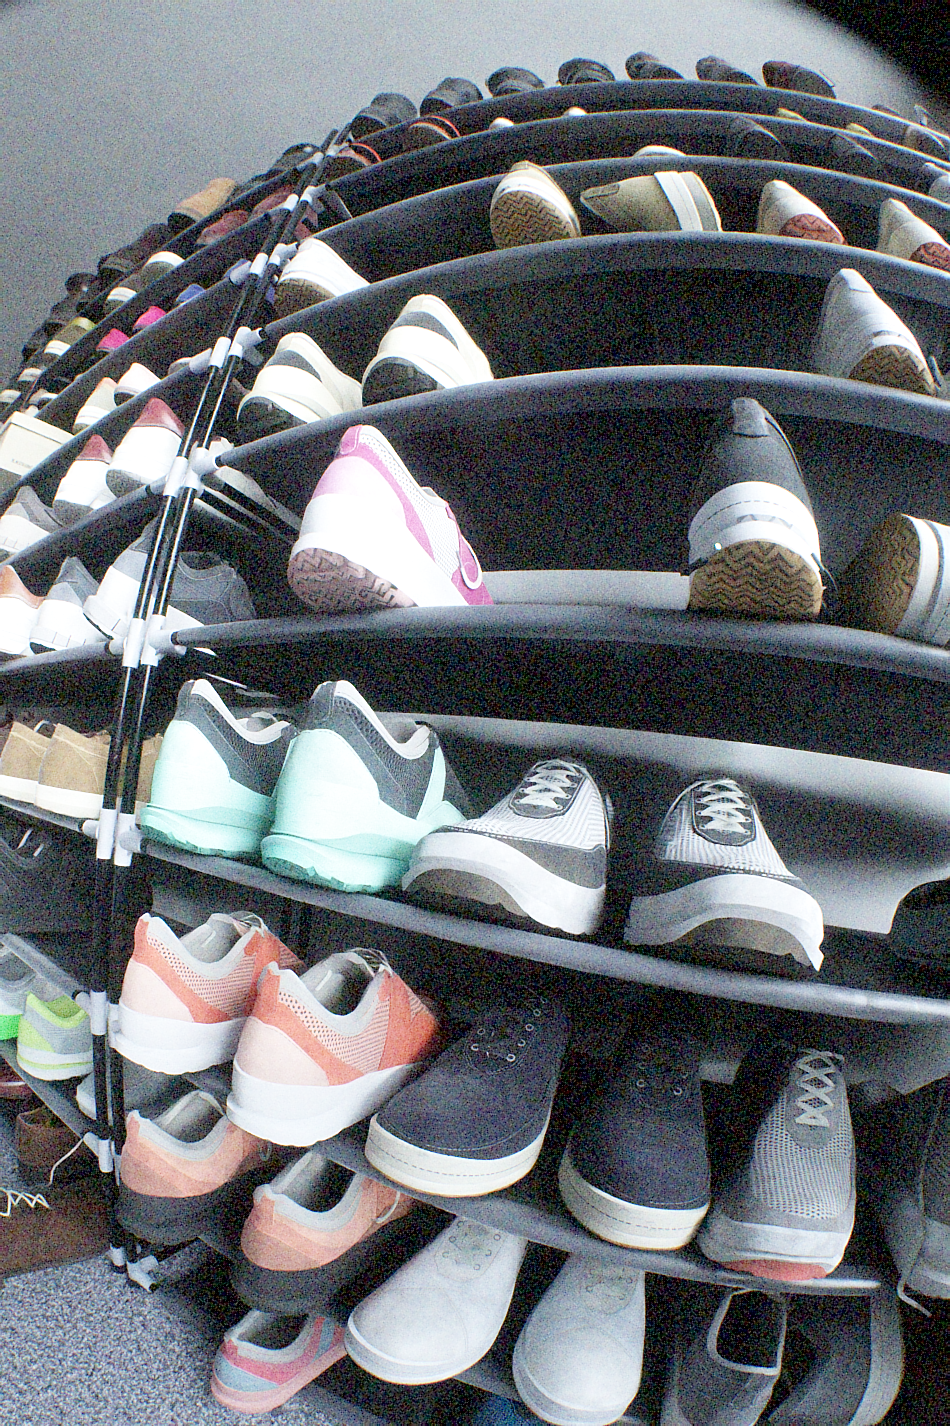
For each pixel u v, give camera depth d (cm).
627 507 38.8
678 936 22.4
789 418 22.6
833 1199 17.6
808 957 19.3
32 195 82.3
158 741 53.1
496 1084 32.2
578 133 26.0
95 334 66.1
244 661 45.2
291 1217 30.1
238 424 37.3
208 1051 37.7
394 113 35.8
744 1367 15.8
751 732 41.7
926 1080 35.3
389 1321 26.1
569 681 37.0
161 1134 35.5
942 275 10.6
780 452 17.3
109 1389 27.9
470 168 35.0
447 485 41.3
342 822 30.5
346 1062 32.4
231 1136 40.9
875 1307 17.8
